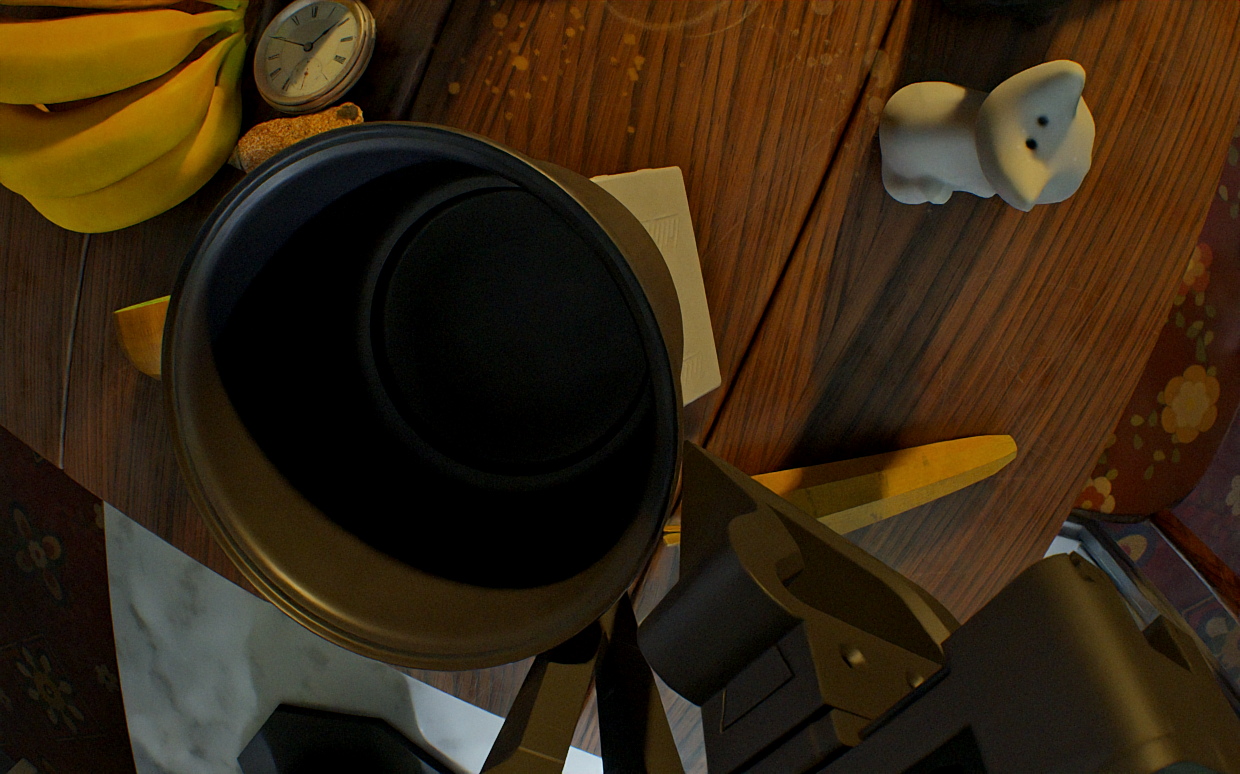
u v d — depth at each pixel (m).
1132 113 0.240
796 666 0.082
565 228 0.219
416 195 0.211
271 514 0.169
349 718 0.482
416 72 0.270
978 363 0.274
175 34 0.218
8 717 1.535
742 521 0.098
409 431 0.233
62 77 0.200
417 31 0.265
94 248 0.304
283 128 0.243
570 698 0.149
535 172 0.129
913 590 0.117
